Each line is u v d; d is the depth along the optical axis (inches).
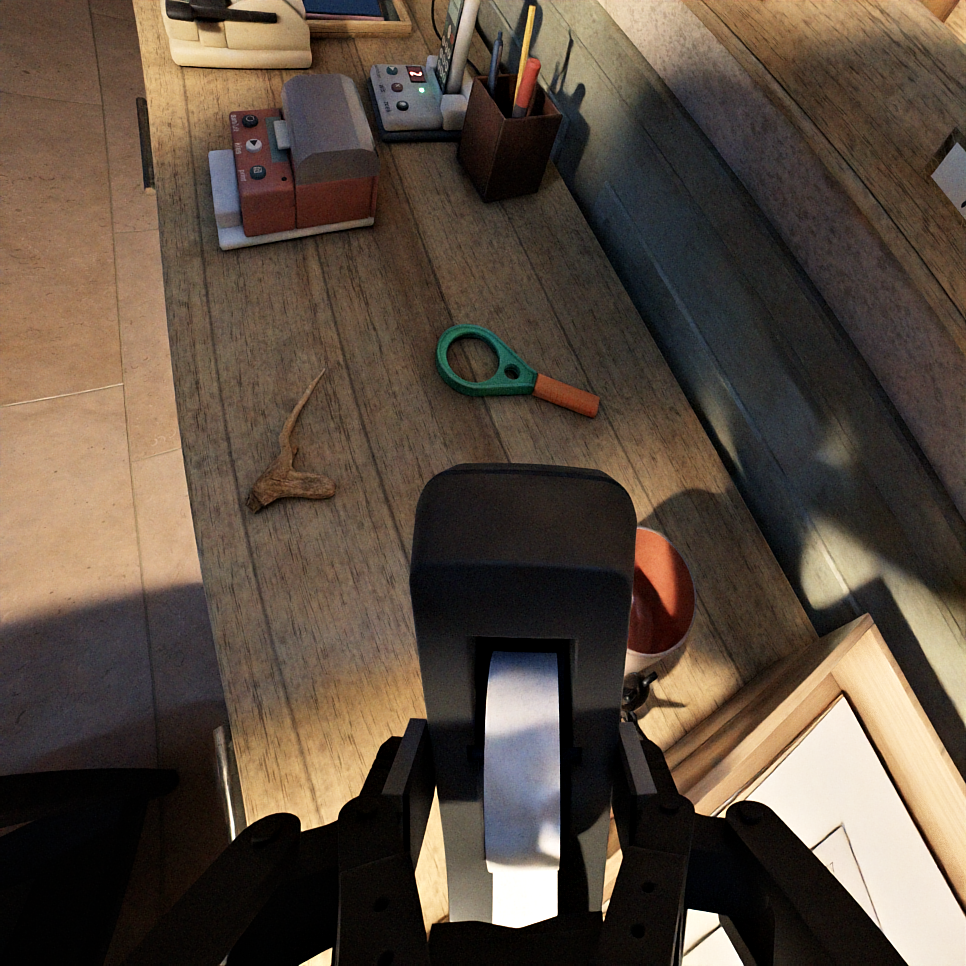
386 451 16.28
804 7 12.89
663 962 2.82
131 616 32.99
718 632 17.76
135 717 30.70
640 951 2.88
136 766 29.74
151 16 21.16
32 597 31.73
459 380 18.14
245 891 3.26
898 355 16.32
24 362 37.98
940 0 11.84
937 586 15.72
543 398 19.51
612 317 23.28
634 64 22.10
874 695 14.29
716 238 20.95
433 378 18.30
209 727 31.86
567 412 19.90
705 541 19.45
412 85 24.15
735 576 19.18
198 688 32.62
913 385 16.08
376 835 3.79
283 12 21.11
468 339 19.72
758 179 19.26
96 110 52.18
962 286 11.34
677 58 21.03
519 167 23.41
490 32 32.50
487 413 18.51
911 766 13.59
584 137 26.77
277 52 22.13
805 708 14.52
